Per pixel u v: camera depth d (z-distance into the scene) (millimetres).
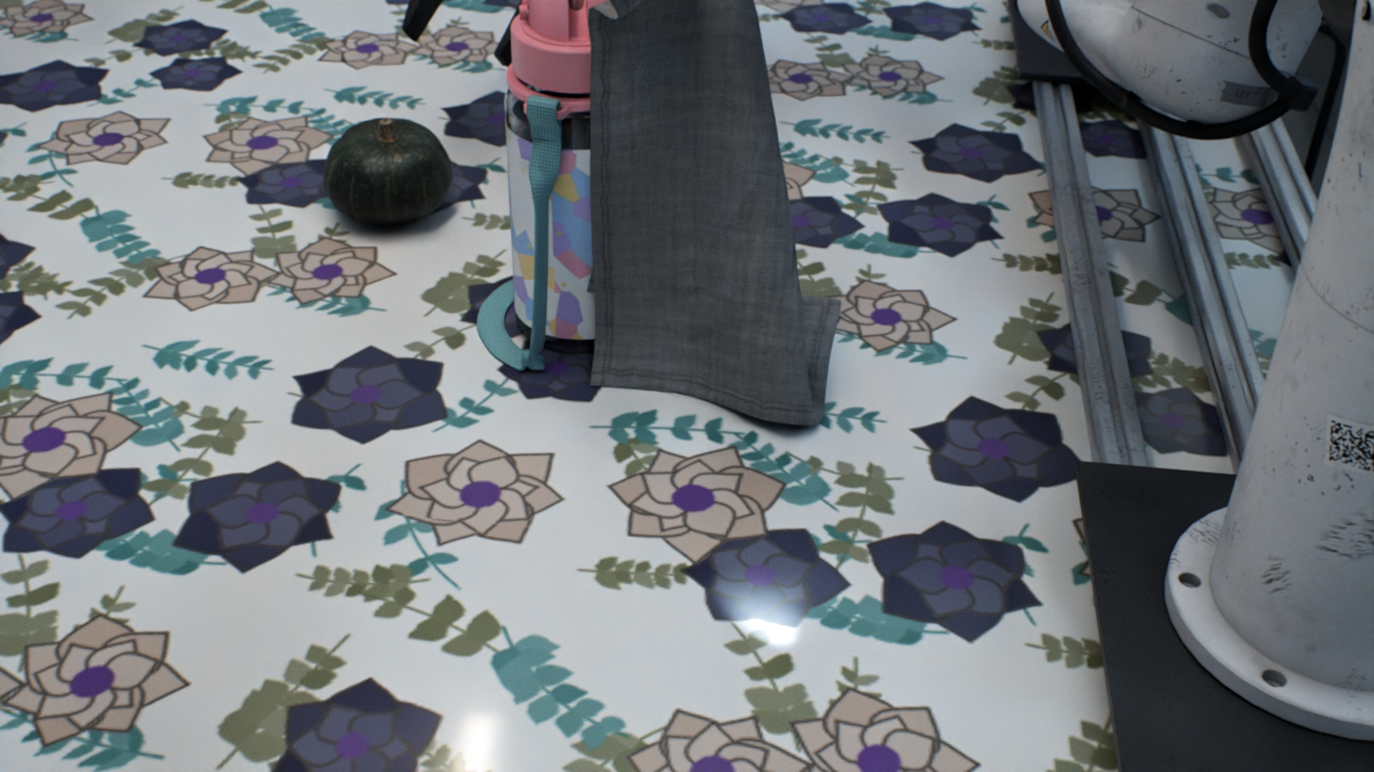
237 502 692
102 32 1101
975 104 1041
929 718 598
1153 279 865
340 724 589
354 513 688
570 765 575
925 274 863
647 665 617
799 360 734
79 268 847
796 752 583
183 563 659
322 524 681
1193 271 835
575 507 695
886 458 729
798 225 904
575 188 731
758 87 710
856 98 1044
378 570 658
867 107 1033
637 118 718
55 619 630
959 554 675
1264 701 568
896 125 1013
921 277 861
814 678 614
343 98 1025
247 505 690
